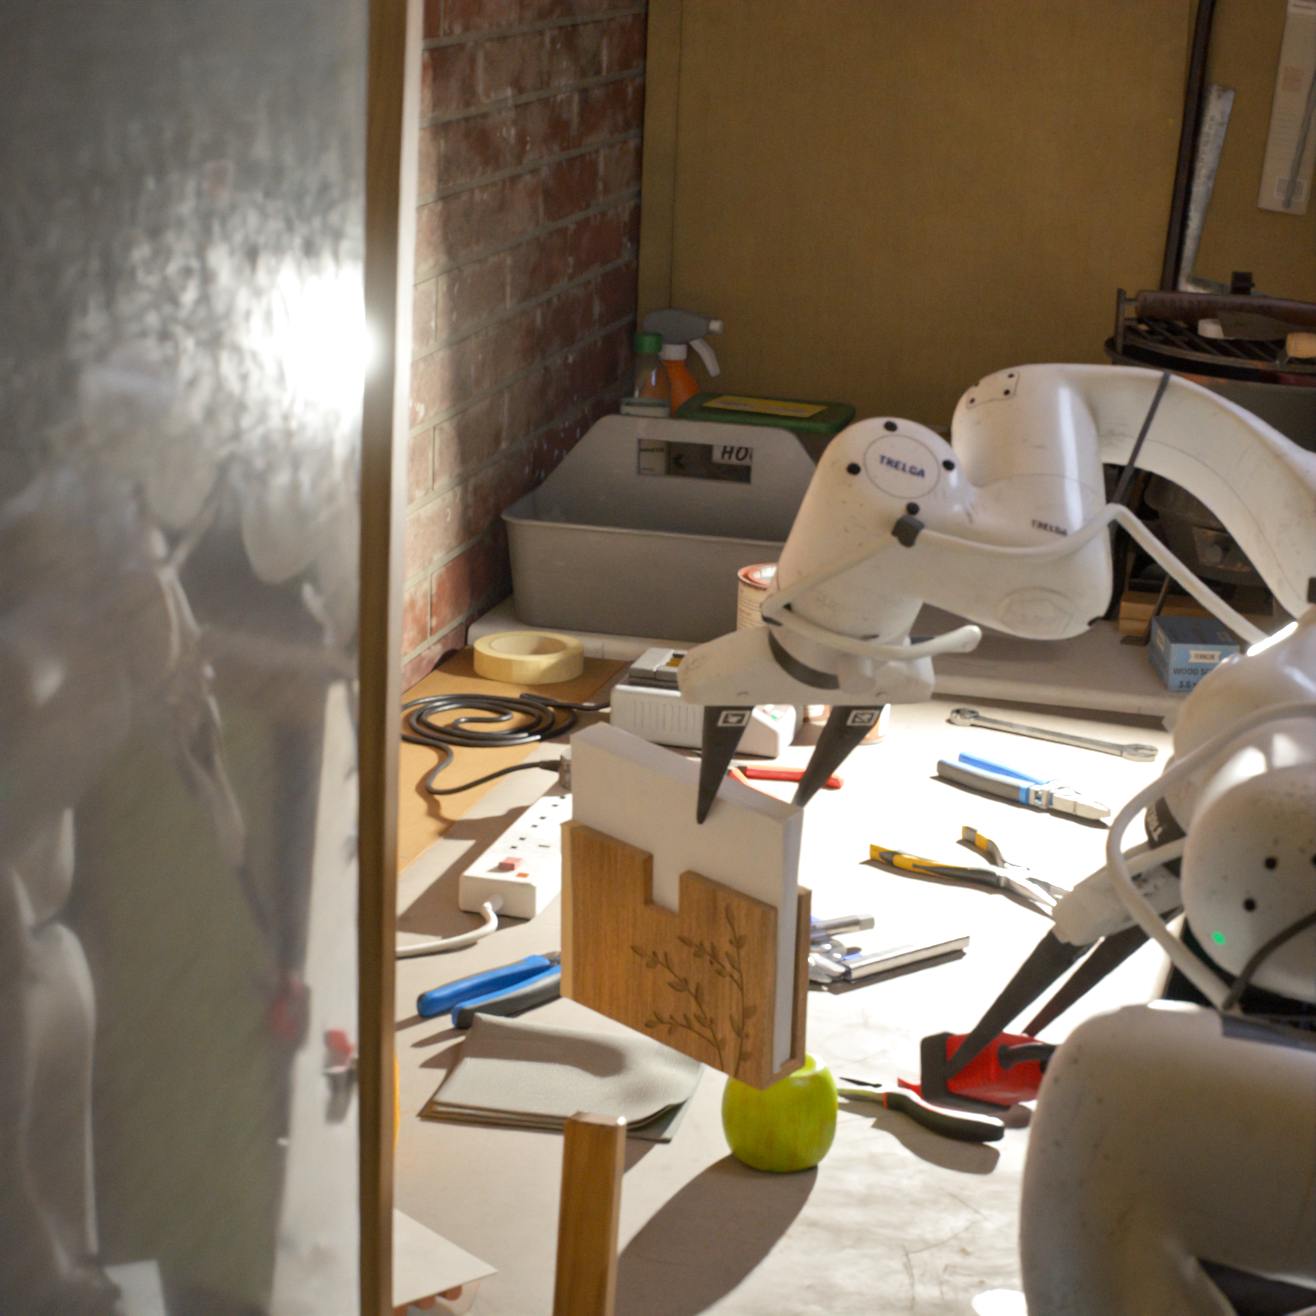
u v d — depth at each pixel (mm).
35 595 645
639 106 3554
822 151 3528
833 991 2222
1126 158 3450
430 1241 1729
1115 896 1447
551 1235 1812
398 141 1034
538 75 3149
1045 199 3484
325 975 905
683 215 3586
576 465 3176
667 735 2784
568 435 3411
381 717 1085
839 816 2619
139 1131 734
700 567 3055
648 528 3178
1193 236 3453
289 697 837
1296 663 1324
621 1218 1839
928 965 2282
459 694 2912
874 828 2592
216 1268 803
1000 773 2726
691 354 3629
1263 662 1319
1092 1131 982
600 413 3533
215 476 751
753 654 1571
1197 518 2989
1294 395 2874
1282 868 1050
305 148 806
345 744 915
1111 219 3473
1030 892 2421
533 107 3148
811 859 2506
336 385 867
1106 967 1570
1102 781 2750
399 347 1056
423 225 2846
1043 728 2907
